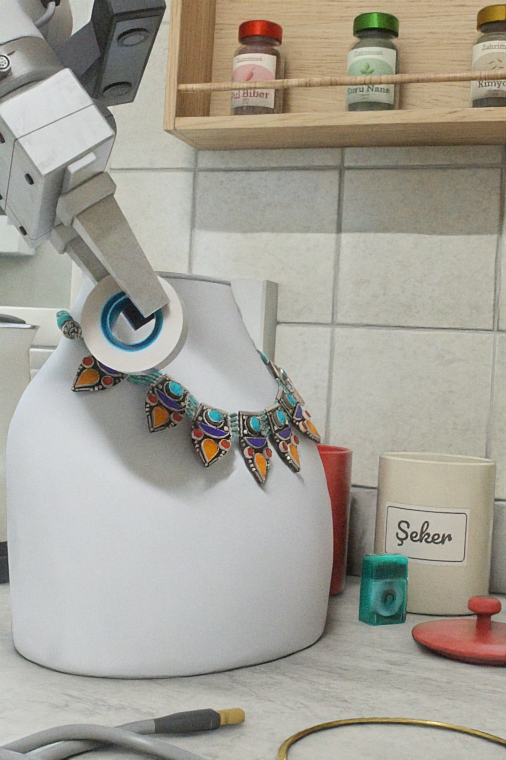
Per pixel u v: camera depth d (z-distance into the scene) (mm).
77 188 524
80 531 592
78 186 525
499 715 567
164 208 1035
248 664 634
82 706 544
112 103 635
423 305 944
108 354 554
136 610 592
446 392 935
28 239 607
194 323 672
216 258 1015
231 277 1009
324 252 977
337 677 624
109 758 474
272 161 996
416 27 944
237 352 687
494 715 567
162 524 599
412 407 946
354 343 965
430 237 942
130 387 629
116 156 1054
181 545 601
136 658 594
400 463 814
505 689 617
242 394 669
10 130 494
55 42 594
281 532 649
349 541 945
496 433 919
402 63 948
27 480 607
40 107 499
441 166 942
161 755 472
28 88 539
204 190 1020
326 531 701
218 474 626
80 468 598
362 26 905
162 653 597
